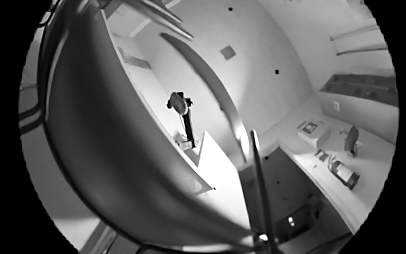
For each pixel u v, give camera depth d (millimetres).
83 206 196
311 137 1129
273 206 2949
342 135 789
